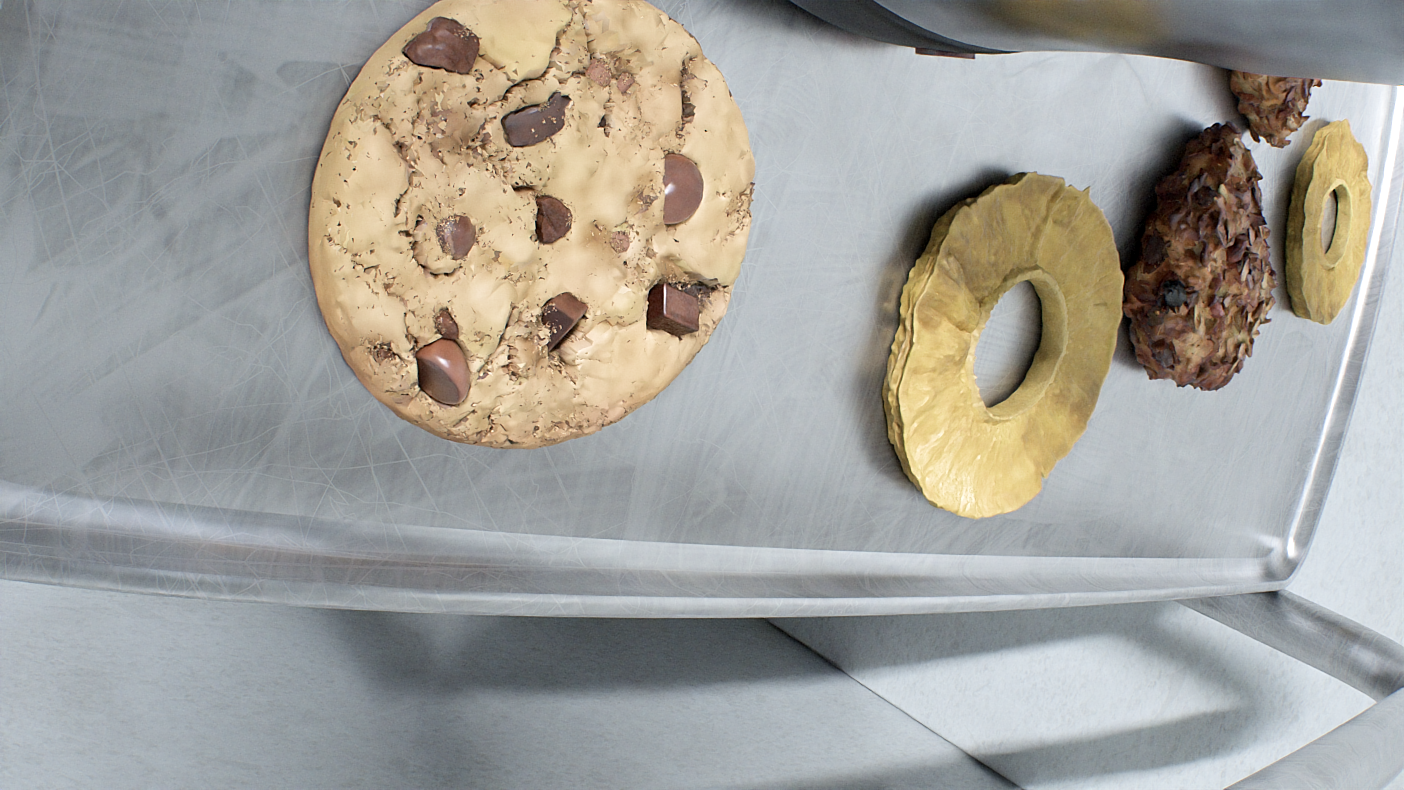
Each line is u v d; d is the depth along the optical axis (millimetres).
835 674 700
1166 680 522
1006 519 261
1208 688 501
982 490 241
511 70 139
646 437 187
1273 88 264
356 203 133
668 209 160
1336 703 442
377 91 132
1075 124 235
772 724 595
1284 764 192
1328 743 210
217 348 136
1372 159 368
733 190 169
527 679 561
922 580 241
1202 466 326
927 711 644
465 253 143
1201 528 340
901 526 237
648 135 155
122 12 112
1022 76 219
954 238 209
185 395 135
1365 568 442
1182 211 252
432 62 133
